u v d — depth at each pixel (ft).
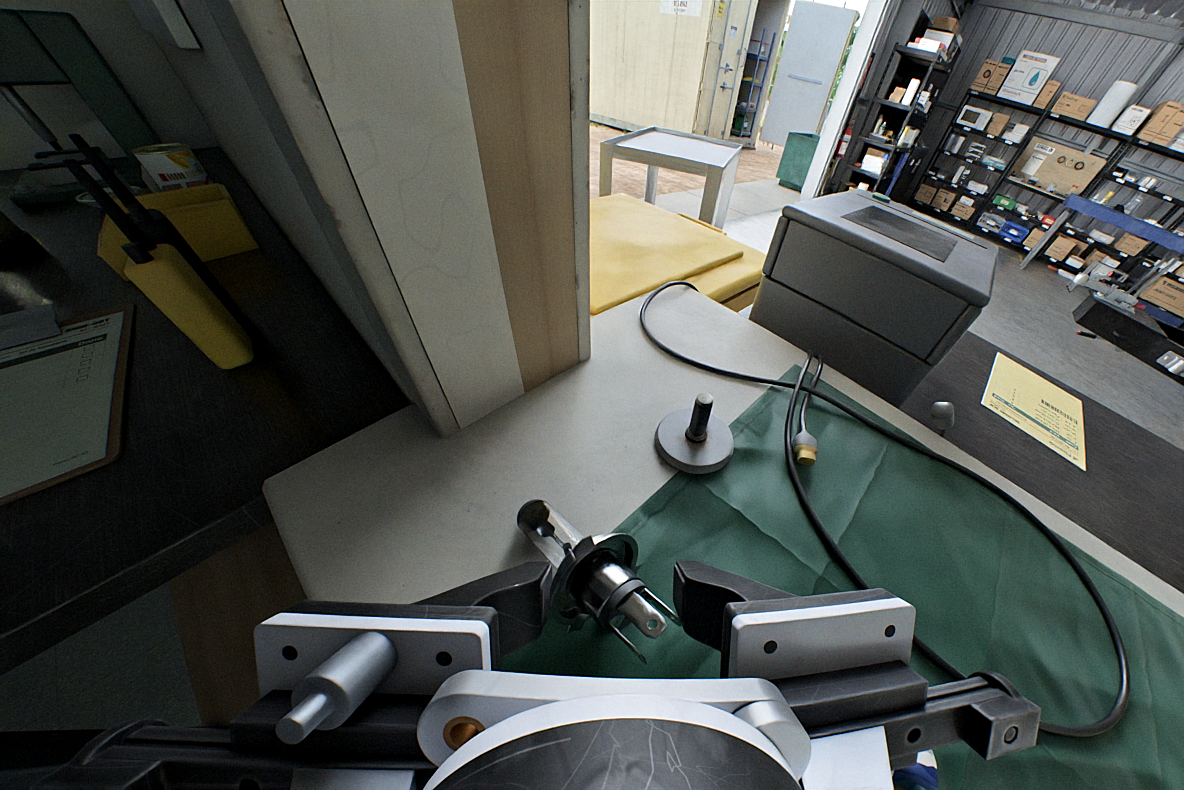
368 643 0.173
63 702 2.139
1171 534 1.076
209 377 1.012
